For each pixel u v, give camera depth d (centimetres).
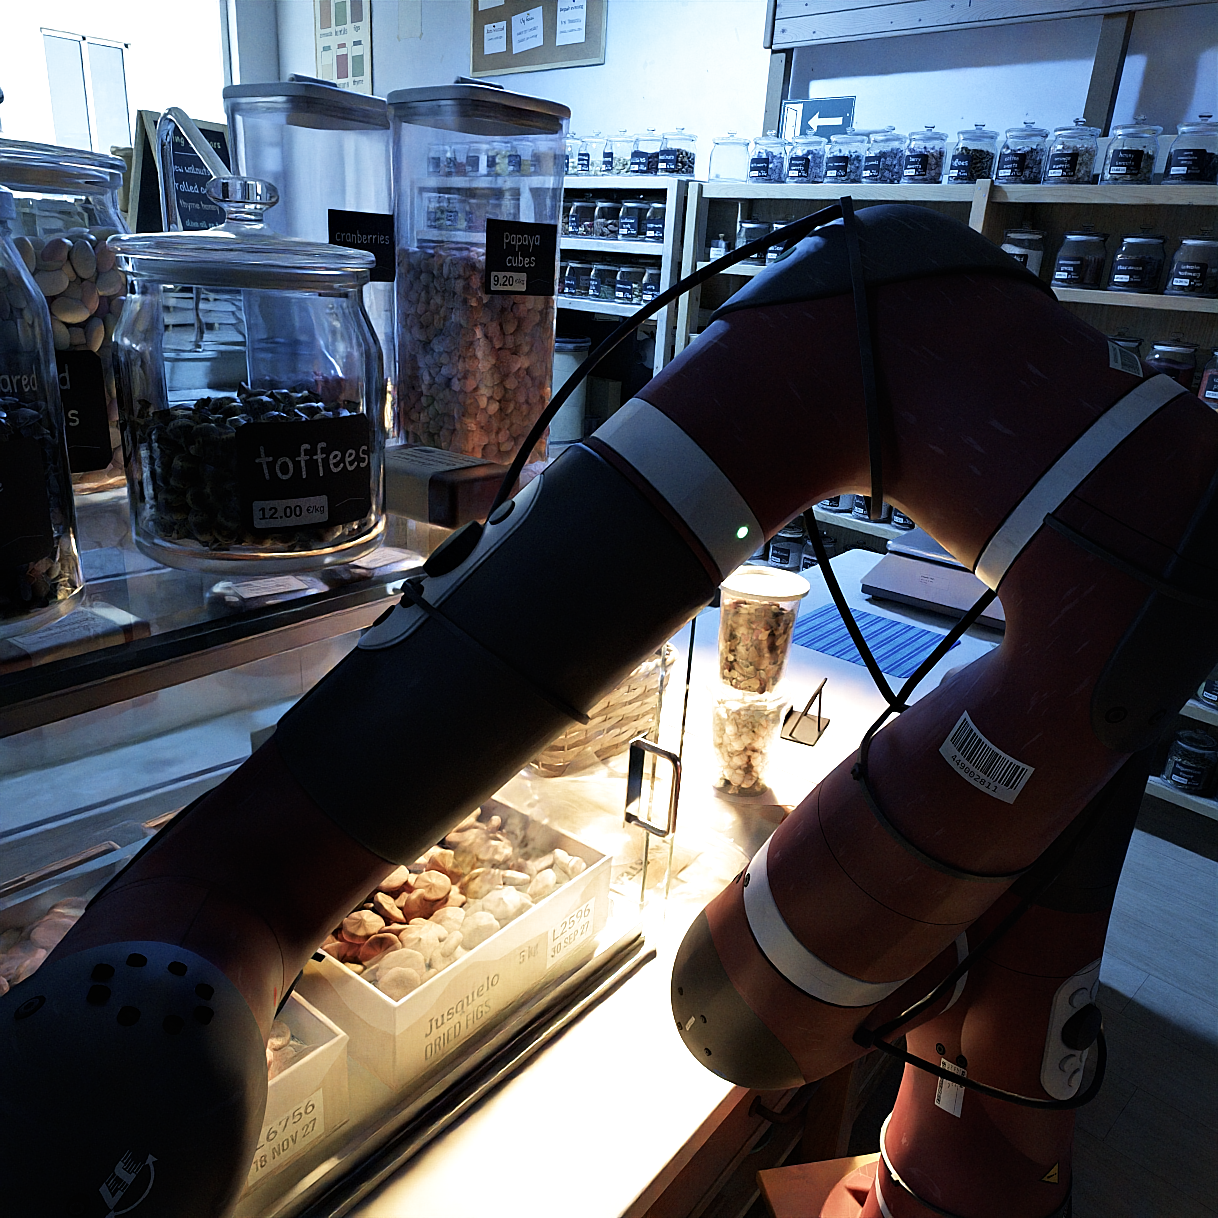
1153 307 251.8
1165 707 37.4
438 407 81.9
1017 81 294.6
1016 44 292.7
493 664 38.6
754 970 54.8
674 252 355.6
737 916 56.1
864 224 40.1
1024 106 294.6
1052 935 63.3
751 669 120.1
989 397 36.4
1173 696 37.0
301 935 40.7
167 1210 26.4
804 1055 57.8
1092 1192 169.9
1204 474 33.9
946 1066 70.5
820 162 319.7
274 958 38.1
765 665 119.9
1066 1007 64.8
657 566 39.2
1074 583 35.6
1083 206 285.9
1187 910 249.2
